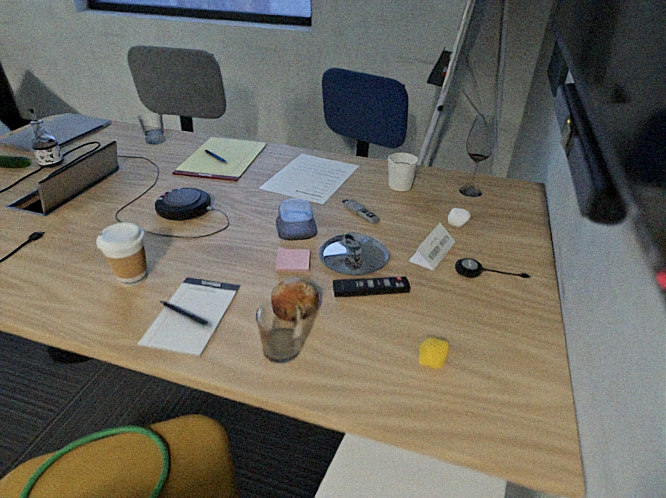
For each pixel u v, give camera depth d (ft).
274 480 4.570
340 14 7.961
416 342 2.875
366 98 6.323
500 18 7.268
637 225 1.395
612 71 1.975
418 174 4.792
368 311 3.096
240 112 9.654
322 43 8.333
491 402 2.523
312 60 8.565
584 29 2.724
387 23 7.813
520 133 7.749
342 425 2.437
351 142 9.263
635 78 1.667
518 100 7.866
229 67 9.155
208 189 4.457
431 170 4.874
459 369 2.706
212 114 6.823
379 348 2.829
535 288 3.319
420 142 8.821
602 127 1.966
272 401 2.513
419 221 4.039
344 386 2.594
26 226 3.878
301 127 9.416
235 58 9.009
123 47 9.633
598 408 2.192
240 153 5.113
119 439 3.144
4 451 4.774
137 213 4.075
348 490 2.821
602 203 2.080
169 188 4.461
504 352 2.819
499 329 2.978
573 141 2.667
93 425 5.033
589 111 2.238
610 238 2.483
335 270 3.407
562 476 2.190
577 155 2.467
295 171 4.799
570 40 3.108
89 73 10.269
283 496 4.444
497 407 2.497
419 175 4.773
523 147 6.978
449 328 2.978
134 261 3.150
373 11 7.774
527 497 3.085
